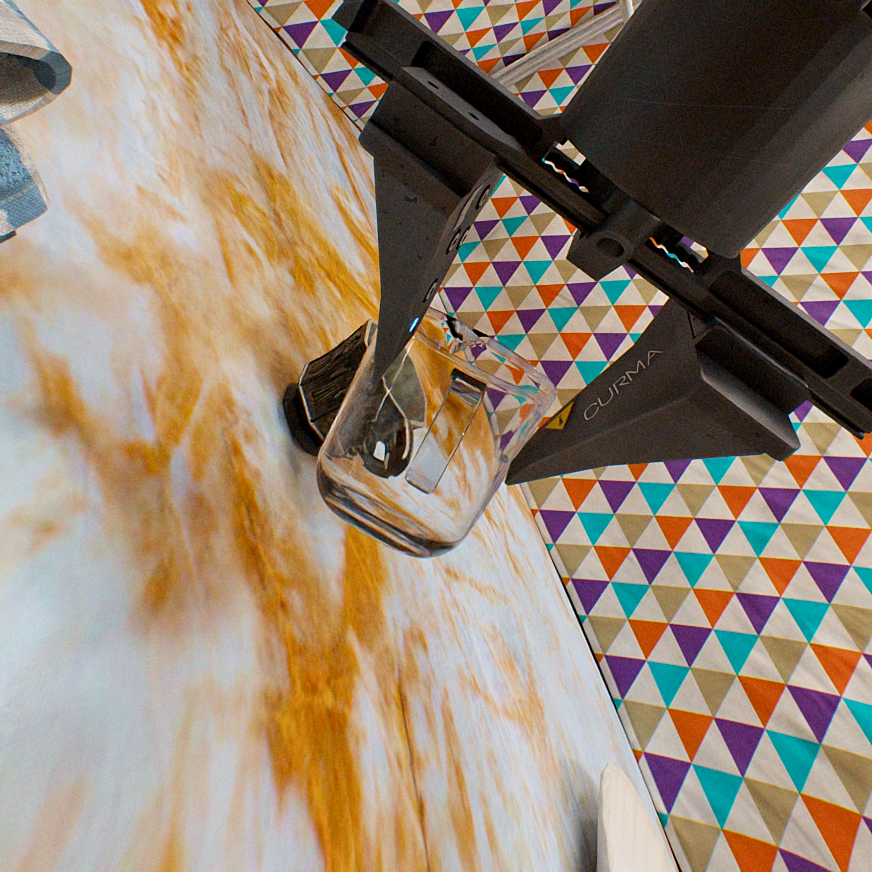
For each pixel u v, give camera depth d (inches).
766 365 5.70
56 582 6.32
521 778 13.84
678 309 6.88
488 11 31.68
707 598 25.34
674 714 24.05
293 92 25.15
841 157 30.03
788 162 4.75
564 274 31.74
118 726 6.35
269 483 10.25
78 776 6.00
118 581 6.87
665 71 4.71
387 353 6.74
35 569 6.21
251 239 14.30
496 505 22.71
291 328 13.90
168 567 7.54
